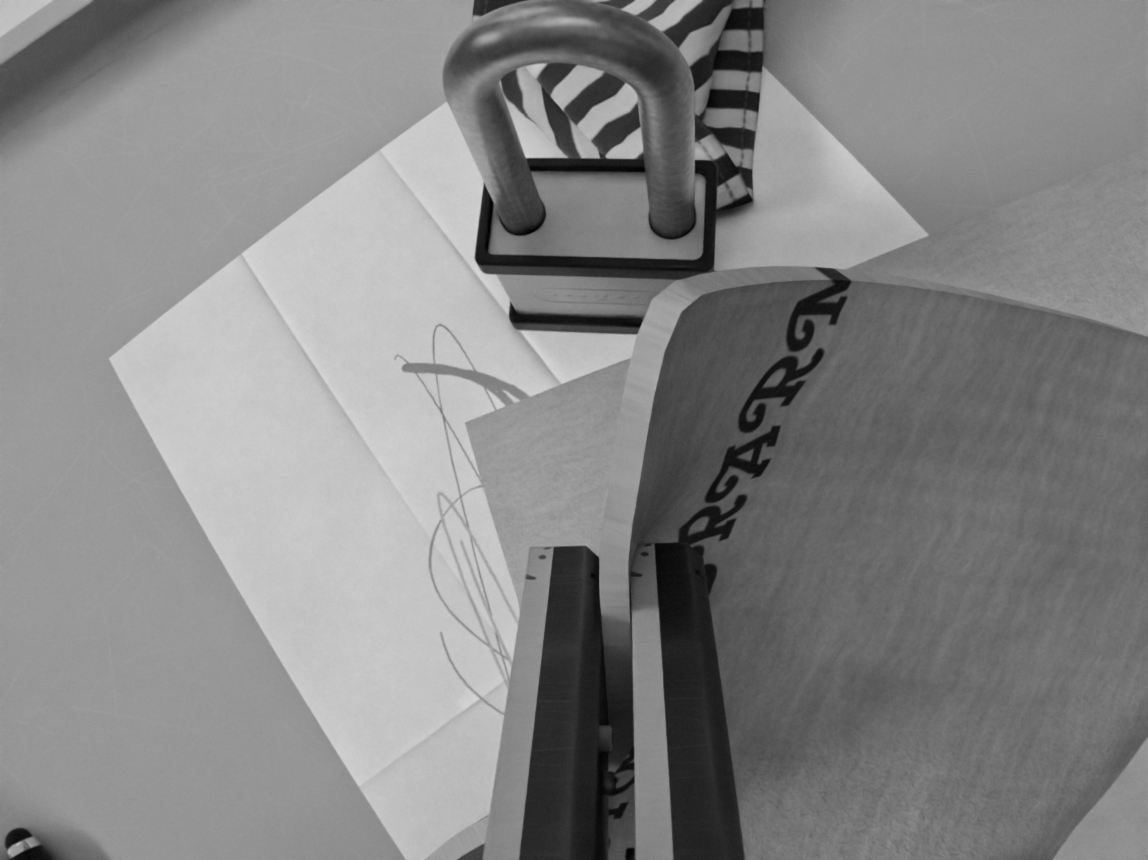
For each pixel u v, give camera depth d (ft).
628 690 0.337
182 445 0.814
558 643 0.305
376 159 0.854
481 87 0.473
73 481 0.823
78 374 0.849
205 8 0.935
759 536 0.422
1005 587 0.473
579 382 0.761
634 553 0.324
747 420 0.363
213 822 0.731
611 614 0.319
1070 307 0.719
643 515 0.311
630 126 0.750
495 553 0.750
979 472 0.442
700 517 0.393
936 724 0.498
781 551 0.433
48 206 0.904
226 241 0.859
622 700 0.340
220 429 0.812
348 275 0.829
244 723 0.747
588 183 0.658
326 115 0.876
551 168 0.660
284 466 0.794
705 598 0.329
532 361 0.784
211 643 0.767
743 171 0.790
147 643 0.776
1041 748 0.507
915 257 0.746
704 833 0.229
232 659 0.761
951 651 0.484
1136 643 0.500
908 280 0.373
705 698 0.275
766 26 0.831
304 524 0.779
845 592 0.457
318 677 0.747
